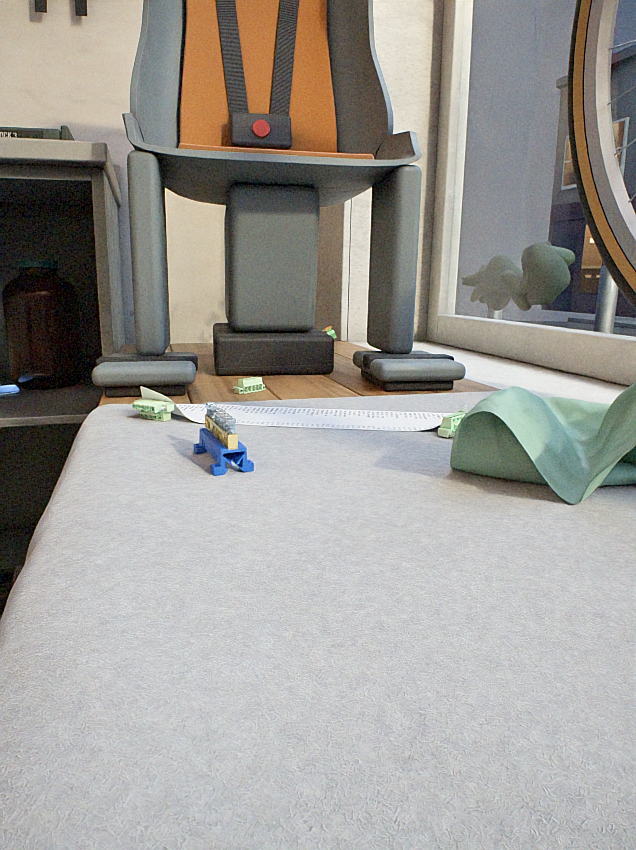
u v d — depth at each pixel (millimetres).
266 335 677
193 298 1340
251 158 570
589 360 726
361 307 1104
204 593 196
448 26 991
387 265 650
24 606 186
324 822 112
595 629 180
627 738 135
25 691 143
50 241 1198
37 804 108
